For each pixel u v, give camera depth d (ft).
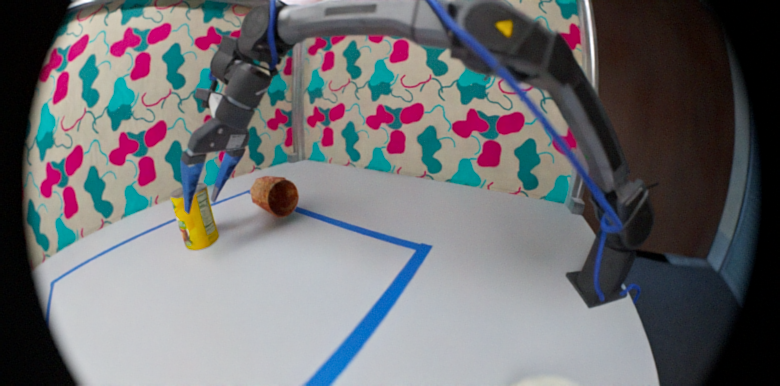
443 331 0.683
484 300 0.815
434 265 1.052
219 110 0.794
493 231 1.369
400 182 2.294
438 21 0.566
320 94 2.769
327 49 2.527
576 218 1.525
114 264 0.578
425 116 2.261
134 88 0.957
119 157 0.967
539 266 0.994
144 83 1.045
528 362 0.508
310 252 1.106
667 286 2.484
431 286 0.911
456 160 2.249
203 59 1.565
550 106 1.673
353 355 0.583
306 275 0.935
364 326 0.701
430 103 2.196
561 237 1.255
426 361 0.569
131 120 1.022
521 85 1.745
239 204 1.605
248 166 2.463
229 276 0.837
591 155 0.601
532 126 1.810
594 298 0.681
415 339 0.654
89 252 0.500
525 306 0.753
